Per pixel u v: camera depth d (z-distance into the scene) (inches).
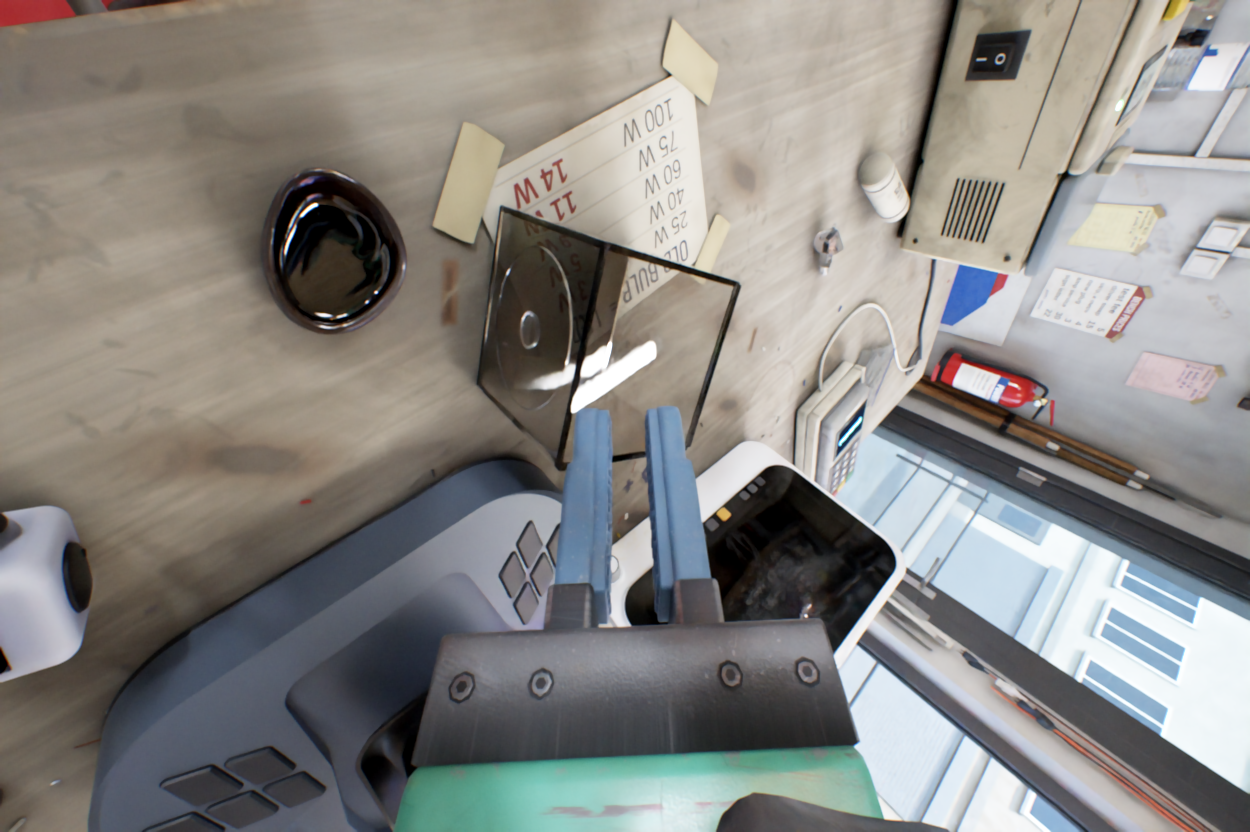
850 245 15.83
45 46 4.02
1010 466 82.36
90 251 4.66
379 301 6.14
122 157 4.55
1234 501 68.21
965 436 88.19
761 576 12.55
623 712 2.98
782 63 10.08
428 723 2.94
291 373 6.27
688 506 4.42
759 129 10.45
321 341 6.36
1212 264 57.61
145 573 6.10
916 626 65.36
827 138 12.35
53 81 4.12
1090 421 77.55
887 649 67.22
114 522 5.67
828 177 13.17
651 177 8.93
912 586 69.58
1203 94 53.10
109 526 5.65
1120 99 12.16
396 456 7.80
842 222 14.79
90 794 6.76
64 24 4.05
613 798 2.66
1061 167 13.37
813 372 18.19
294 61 5.07
